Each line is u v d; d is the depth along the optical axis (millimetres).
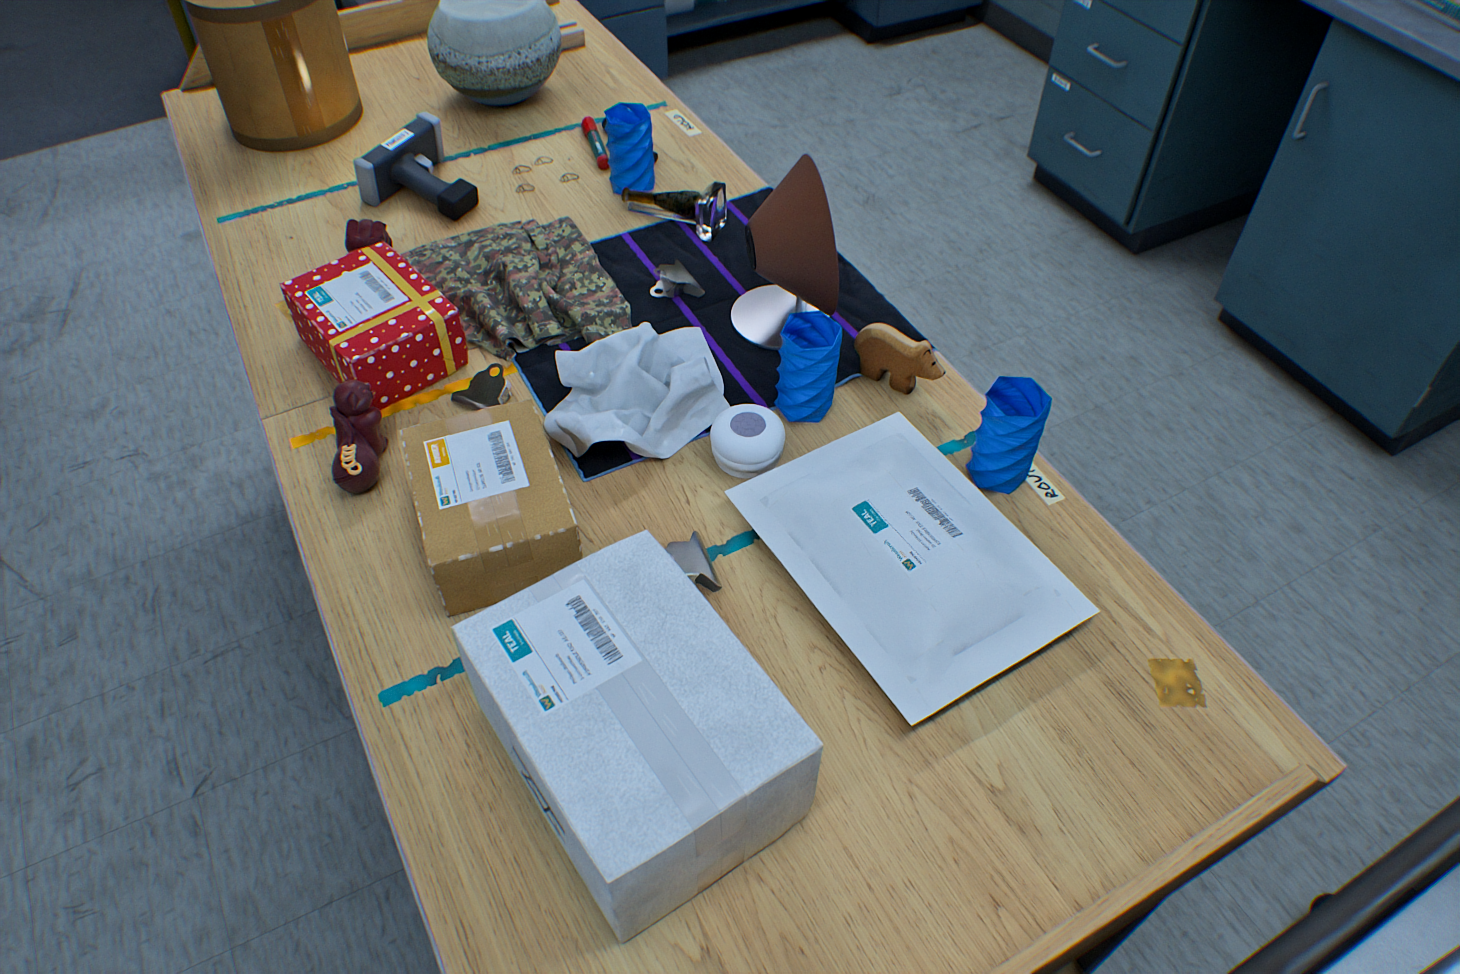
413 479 1031
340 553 1079
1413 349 2149
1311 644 2018
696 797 756
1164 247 2916
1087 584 1060
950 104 3454
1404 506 2265
